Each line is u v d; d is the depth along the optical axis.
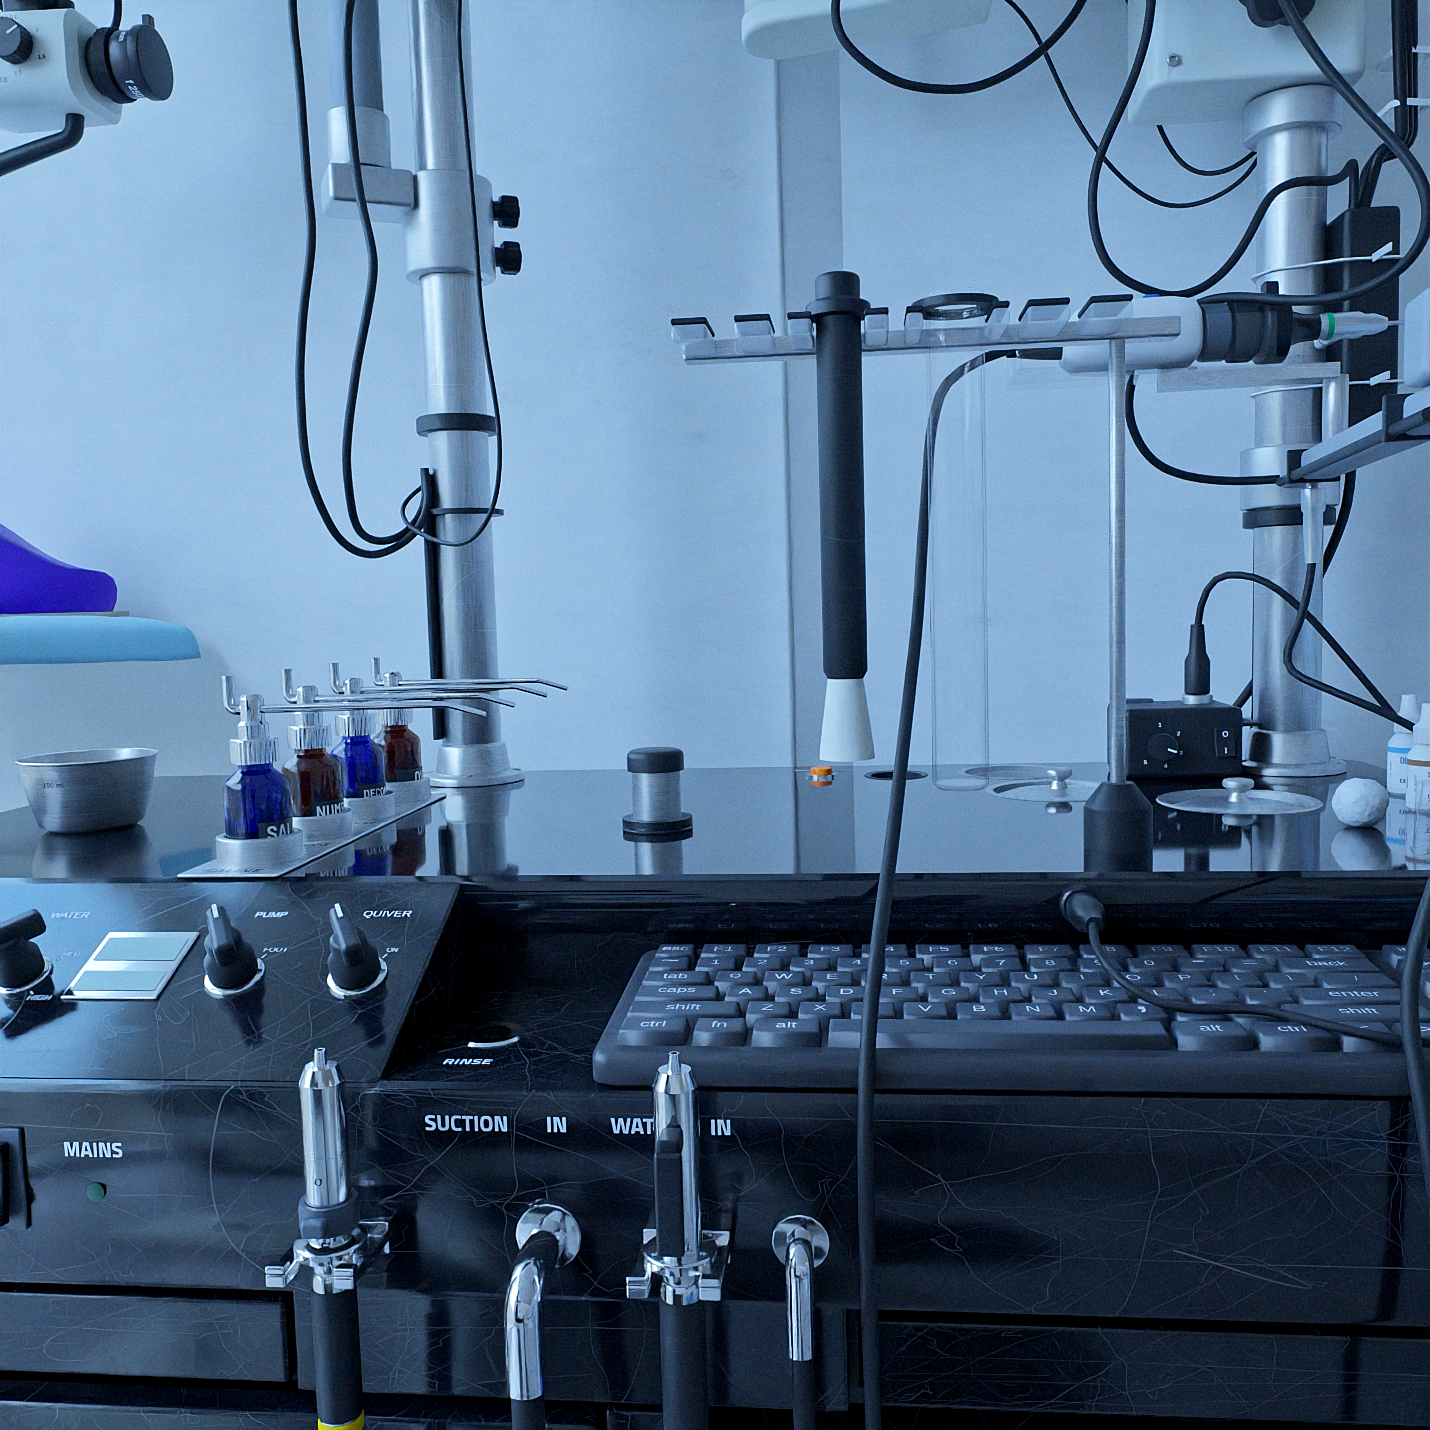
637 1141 0.515
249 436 1.246
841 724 0.641
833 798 0.862
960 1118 0.500
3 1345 0.583
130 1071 0.545
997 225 1.054
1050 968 0.580
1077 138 1.030
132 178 1.259
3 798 1.377
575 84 1.118
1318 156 0.877
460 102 0.947
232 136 1.222
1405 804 0.774
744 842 0.715
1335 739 1.015
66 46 1.004
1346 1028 0.493
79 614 1.203
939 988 0.559
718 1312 0.544
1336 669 1.010
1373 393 0.873
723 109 1.082
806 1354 0.494
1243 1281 0.494
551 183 1.132
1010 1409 0.535
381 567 1.217
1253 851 0.651
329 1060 0.498
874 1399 0.496
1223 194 0.945
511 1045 0.569
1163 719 0.896
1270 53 0.851
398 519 1.207
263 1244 0.537
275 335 1.228
